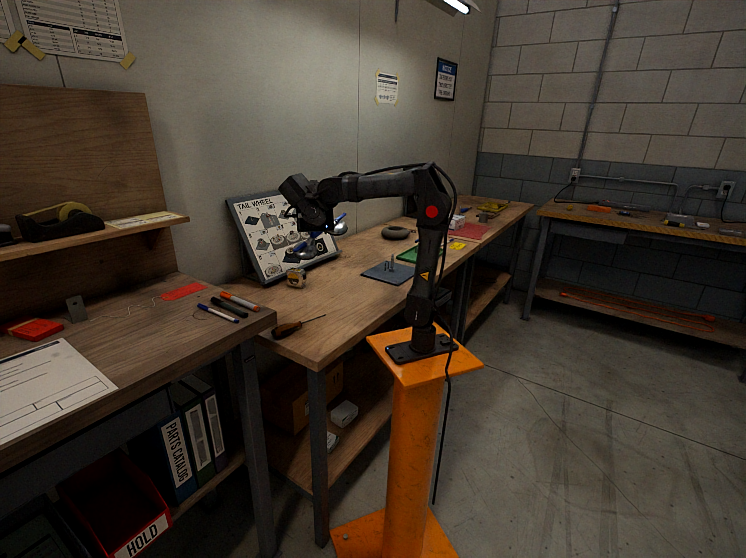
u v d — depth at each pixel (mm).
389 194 835
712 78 2421
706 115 2490
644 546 1433
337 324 1170
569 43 2773
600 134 2842
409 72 2139
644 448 1868
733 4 2274
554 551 1407
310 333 1117
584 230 2619
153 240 1089
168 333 874
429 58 2285
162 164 1134
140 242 1095
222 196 1332
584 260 3178
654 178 2746
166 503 1015
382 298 1347
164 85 1085
